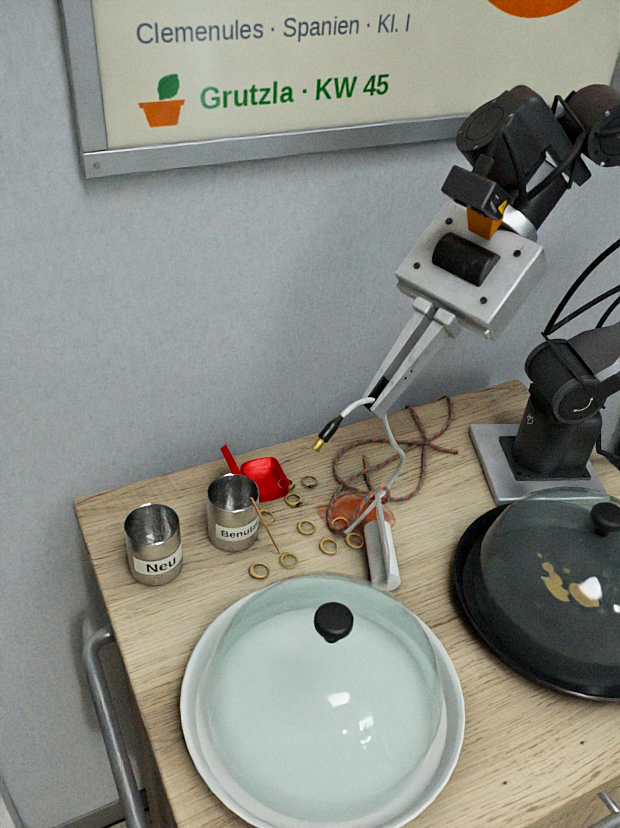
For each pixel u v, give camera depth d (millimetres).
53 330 757
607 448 1430
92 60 607
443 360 1056
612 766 639
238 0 633
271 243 808
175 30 625
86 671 768
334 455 922
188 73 651
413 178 839
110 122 647
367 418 1060
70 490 897
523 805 609
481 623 738
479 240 656
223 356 875
